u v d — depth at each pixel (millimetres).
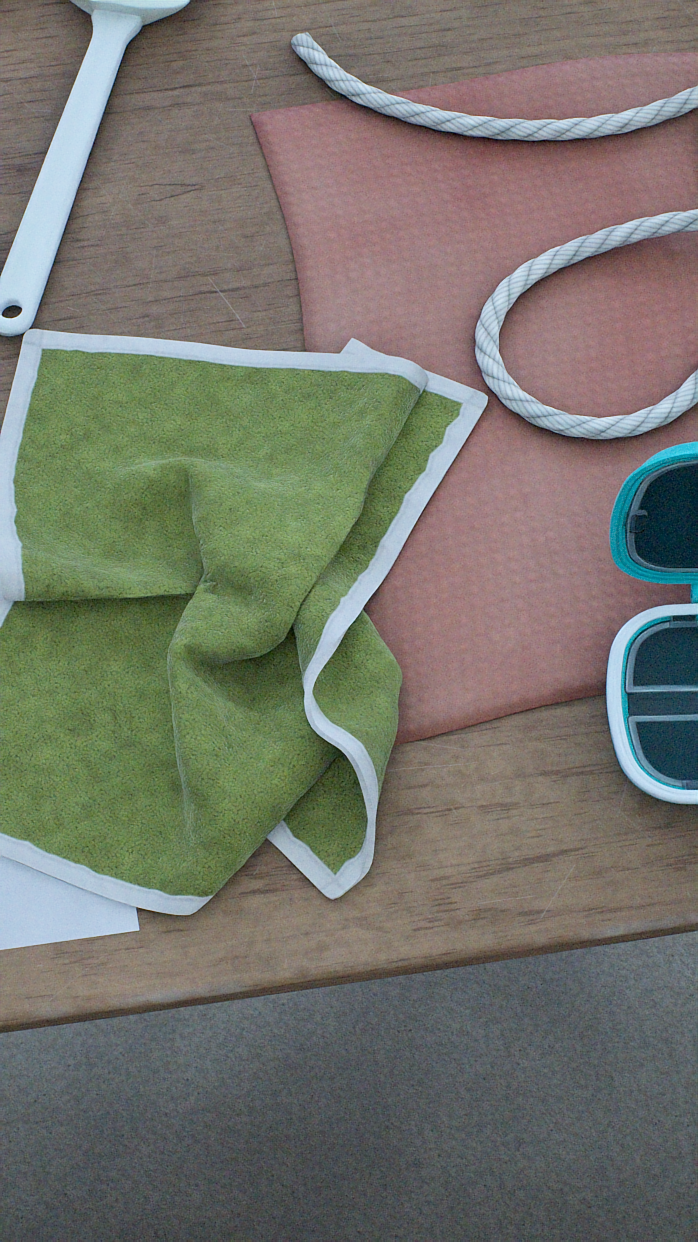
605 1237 1381
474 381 787
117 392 786
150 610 753
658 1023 1434
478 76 840
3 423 781
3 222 818
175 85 841
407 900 714
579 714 738
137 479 762
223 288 805
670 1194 1390
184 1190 1396
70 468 774
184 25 852
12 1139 1410
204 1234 1385
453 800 727
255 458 772
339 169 823
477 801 727
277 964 707
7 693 741
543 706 740
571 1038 1431
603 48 845
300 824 722
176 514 764
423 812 726
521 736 736
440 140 827
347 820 723
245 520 742
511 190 818
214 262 809
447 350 792
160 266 809
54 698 740
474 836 722
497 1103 1415
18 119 836
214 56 846
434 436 775
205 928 712
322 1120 1413
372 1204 1391
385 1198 1392
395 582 757
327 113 833
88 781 729
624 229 797
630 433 772
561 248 799
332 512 745
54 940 711
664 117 823
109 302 803
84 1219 1390
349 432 763
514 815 725
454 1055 1428
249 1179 1398
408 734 735
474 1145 1405
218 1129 1411
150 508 764
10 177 825
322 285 803
